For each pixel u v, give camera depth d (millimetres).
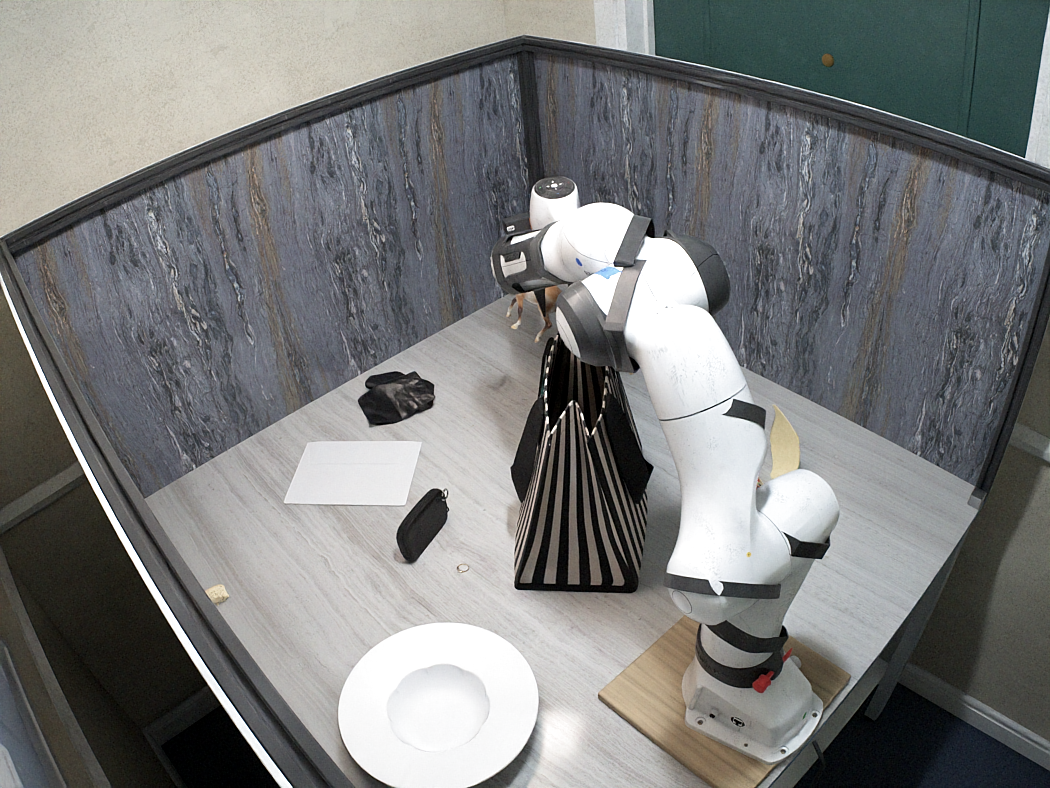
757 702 1011
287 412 1785
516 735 1061
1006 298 1180
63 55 1211
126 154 1396
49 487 1528
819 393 1632
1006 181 1081
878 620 1201
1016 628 1605
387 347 1911
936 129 1136
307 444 1695
